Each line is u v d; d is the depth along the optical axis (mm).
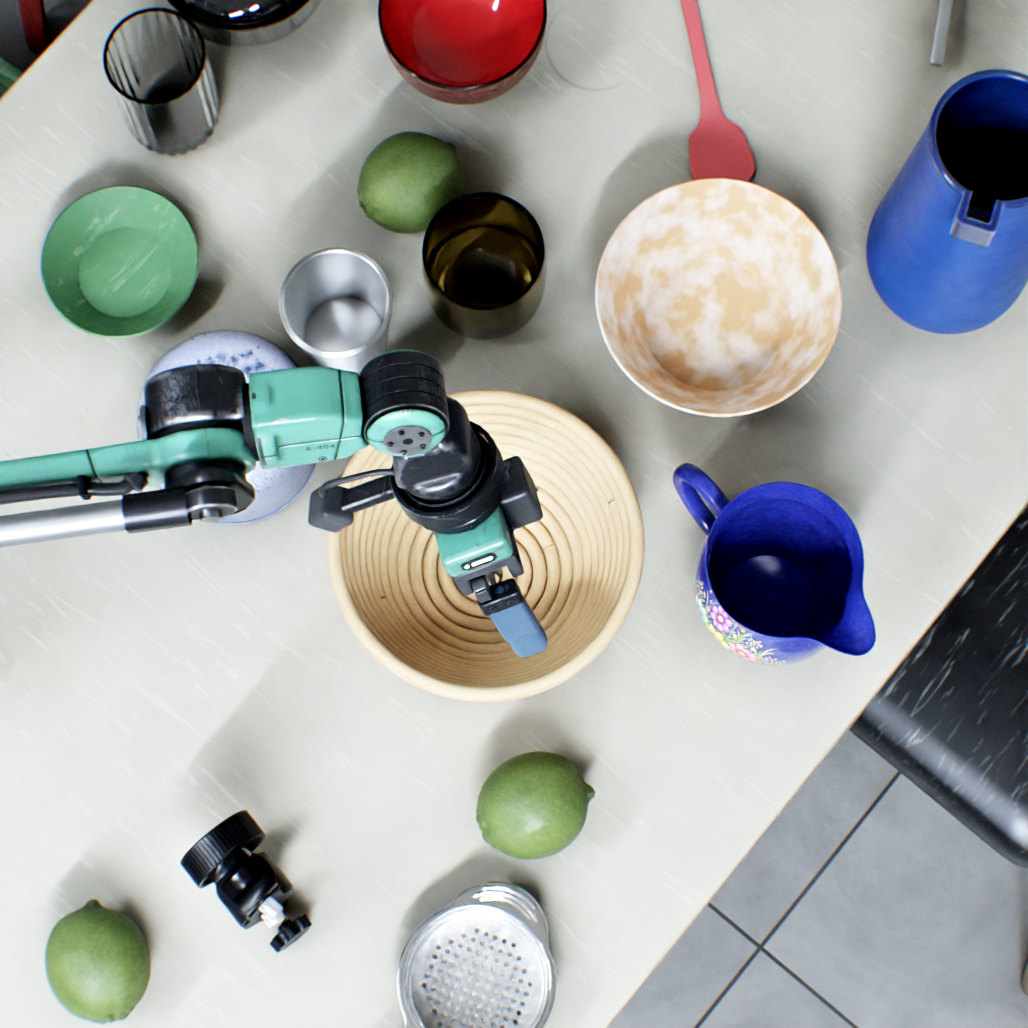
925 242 1506
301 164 1681
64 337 1653
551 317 1656
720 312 1652
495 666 1566
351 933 1565
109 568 1618
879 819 2322
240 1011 1554
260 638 1608
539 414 1558
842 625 1504
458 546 1286
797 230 1613
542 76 1695
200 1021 1553
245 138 1685
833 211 1674
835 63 1698
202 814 1582
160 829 1580
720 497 1527
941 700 1886
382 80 1694
